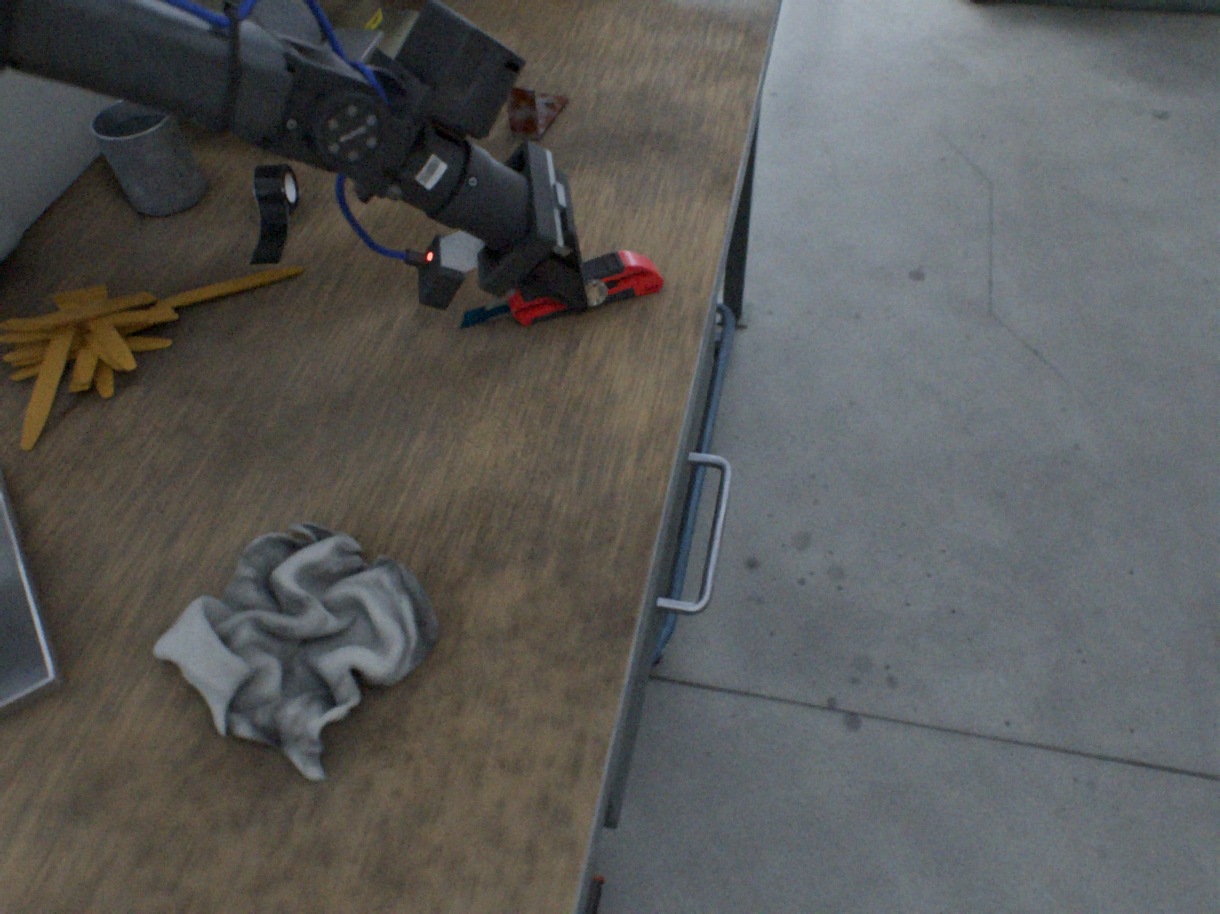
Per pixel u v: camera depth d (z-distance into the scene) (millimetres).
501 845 499
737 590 1615
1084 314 2014
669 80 991
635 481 652
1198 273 2083
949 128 2486
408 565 615
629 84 989
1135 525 1666
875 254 2170
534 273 673
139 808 520
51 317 698
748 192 1775
